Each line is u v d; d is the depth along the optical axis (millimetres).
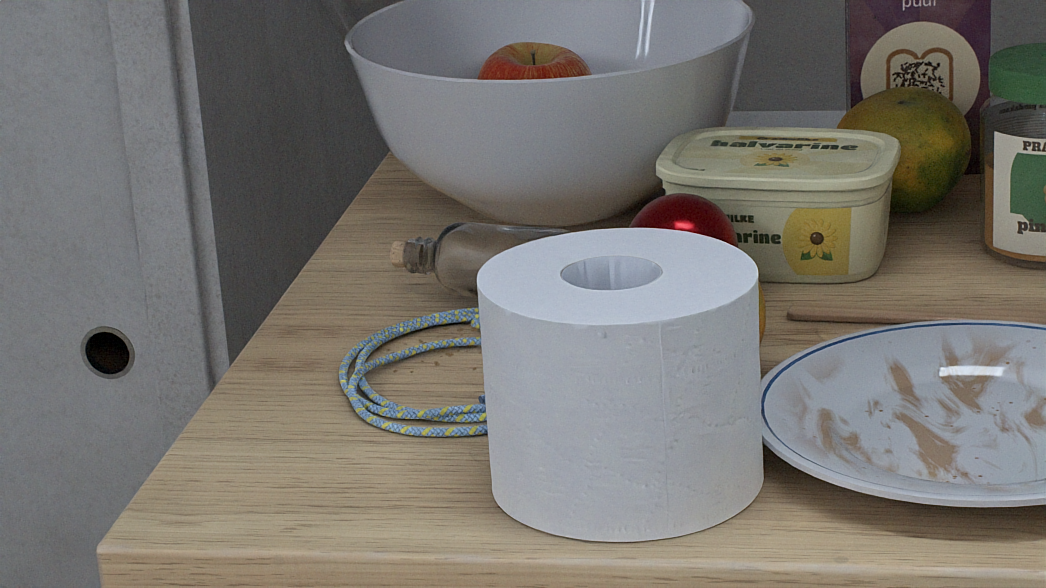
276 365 1204
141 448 1940
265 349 1226
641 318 965
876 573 963
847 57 1428
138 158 1799
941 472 1029
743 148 1296
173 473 1090
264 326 1257
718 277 1008
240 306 1891
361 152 2263
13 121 1853
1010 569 955
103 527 1974
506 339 989
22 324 1918
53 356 1923
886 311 1208
